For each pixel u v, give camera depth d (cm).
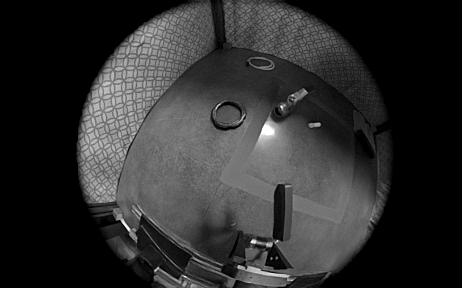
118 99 14.9
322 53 21.0
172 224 20.4
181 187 22.9
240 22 22.7
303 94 20.9
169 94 30.7
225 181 23.2
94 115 8.6
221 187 22.9
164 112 28.6
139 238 14.4
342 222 17.9
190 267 16.5
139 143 26.3
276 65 33.9
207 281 14.2
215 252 18.5
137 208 19.2
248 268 8.0
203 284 12.5
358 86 19.6
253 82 30.5
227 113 27.4
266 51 36.1
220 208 21.7
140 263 6.4
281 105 23.6
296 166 23.6
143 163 24.6
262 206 21.6
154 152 25.3
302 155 24.2
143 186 22.8
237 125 25.4
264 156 24.4
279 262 10.7
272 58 35.8
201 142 25.6
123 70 11.2
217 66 33.8
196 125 26.8
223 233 20.1
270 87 29.8
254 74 31.7
